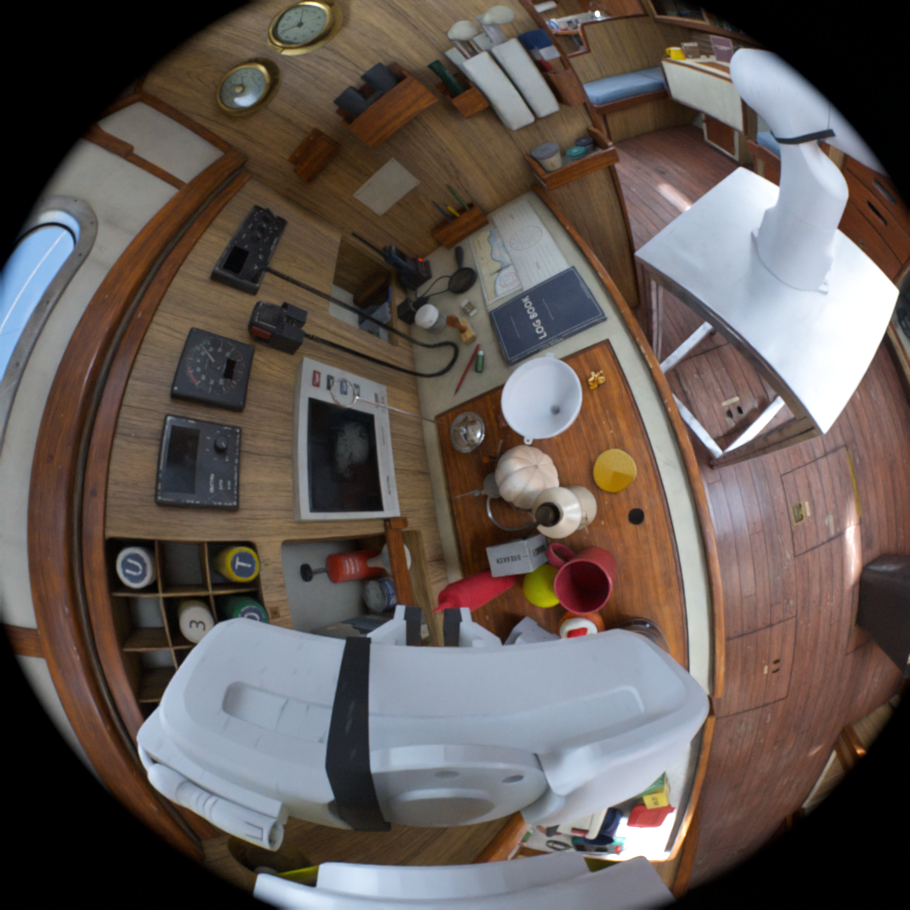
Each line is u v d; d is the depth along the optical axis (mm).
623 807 223
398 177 503
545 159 451
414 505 567
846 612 346
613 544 406
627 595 377
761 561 708
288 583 494
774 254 224
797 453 669
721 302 318
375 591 553
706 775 452
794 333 239
